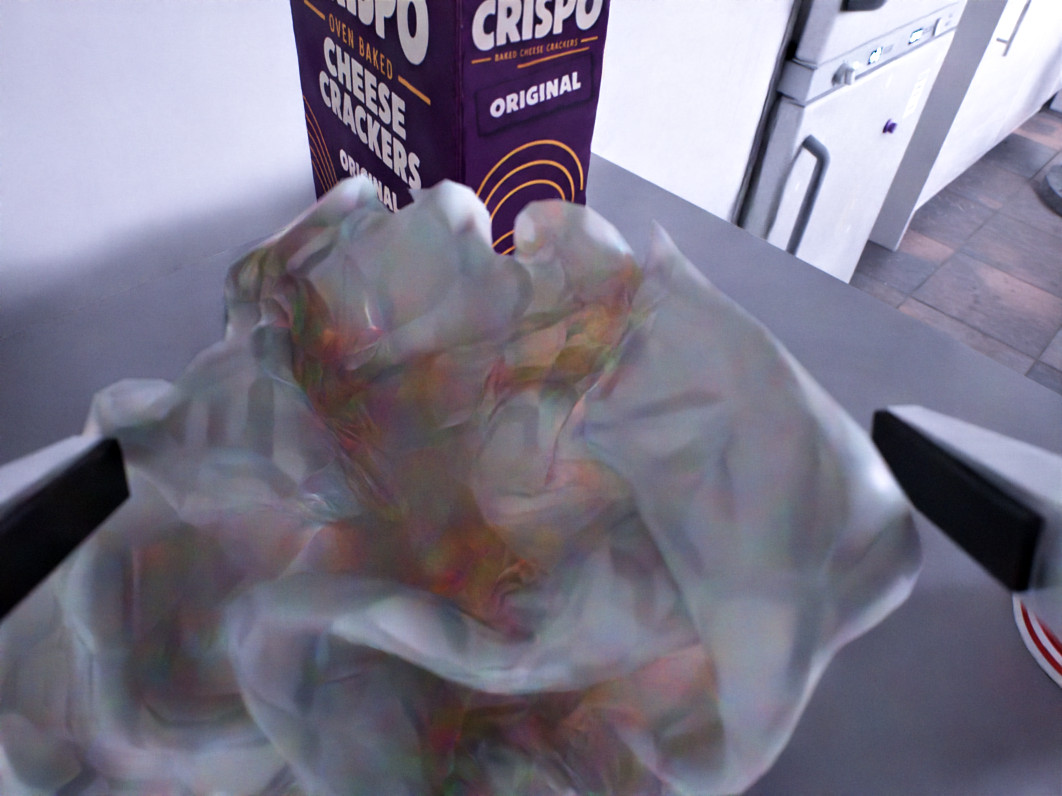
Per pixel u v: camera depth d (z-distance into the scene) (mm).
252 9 506
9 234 468
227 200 568
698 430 80
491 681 89
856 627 85
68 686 109
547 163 301
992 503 78
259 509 123
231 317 114
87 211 496
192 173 536
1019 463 82
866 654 312
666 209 550
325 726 90
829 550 73
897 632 320
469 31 249
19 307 496
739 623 78
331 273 118
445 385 135
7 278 481
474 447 129
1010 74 2204
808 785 273
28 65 428
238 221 584
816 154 1176
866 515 74
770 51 1063
